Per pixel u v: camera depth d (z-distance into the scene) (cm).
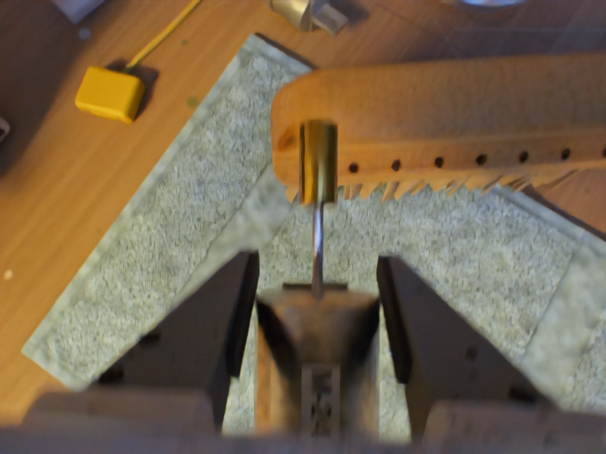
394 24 25.9
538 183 22.8
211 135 24.0
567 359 21.4
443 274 22.3
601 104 14.8
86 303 22.1
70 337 21.8
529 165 18.8
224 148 23.8
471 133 14.9
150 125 24.7
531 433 5.3
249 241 22.7
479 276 22.3
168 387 6.2
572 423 5.5
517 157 18.6
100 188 23.9
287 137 15.6
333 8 24.2
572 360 21.4
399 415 20.9
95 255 22.6
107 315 22.0
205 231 22.9
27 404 21.6
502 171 19.4
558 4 26.2
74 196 23.8
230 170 23.6
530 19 26.0
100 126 24.7
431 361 6.7
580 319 21.8
